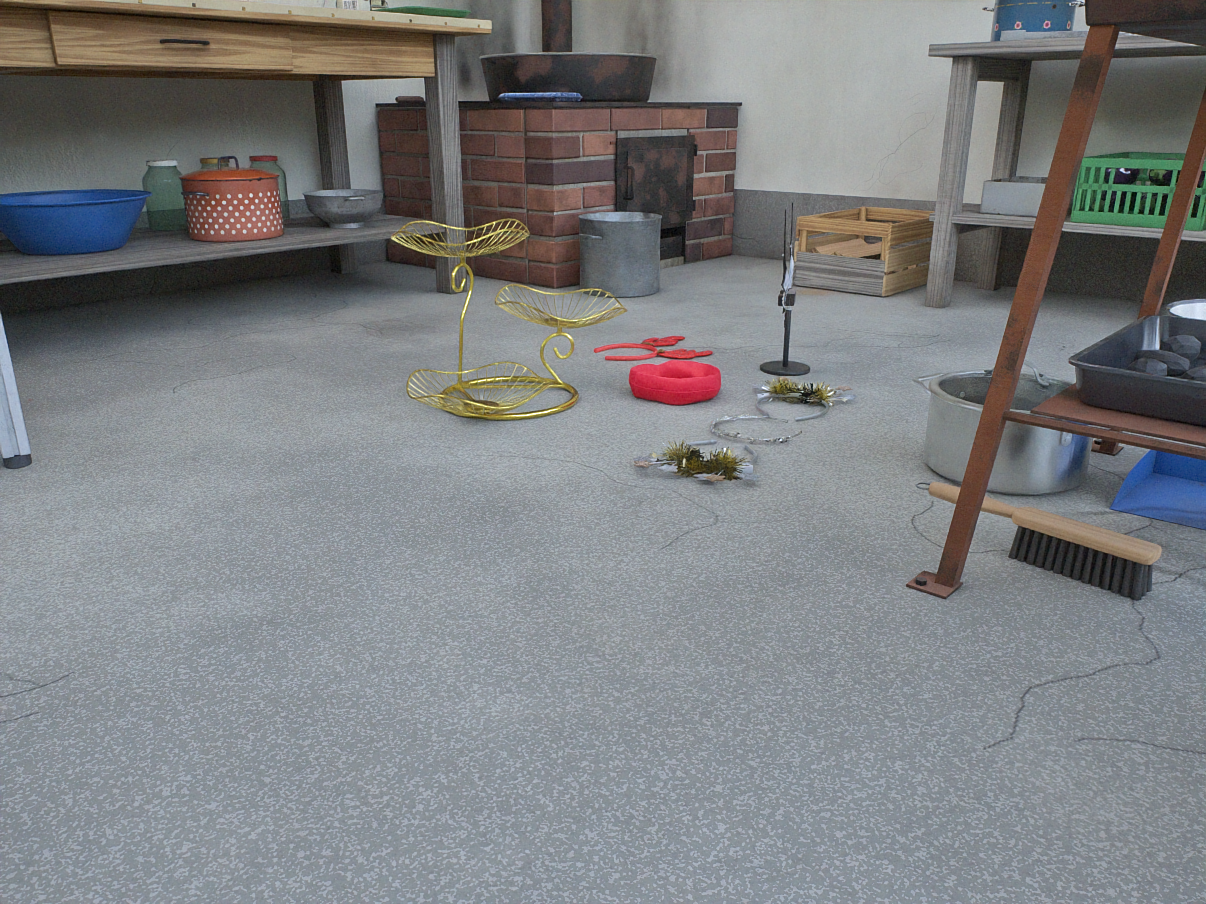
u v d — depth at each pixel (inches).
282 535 51.60
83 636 41.80
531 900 27.82
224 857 29.45
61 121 107.27
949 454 57.94
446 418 70.90
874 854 29.48
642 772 33.15
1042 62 112.76
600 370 83.65
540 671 39.10
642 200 128.20
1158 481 58.47
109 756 34.06
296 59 96.86
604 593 45.34
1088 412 41.46
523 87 126.57
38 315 106.62
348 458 62.88
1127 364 47.98
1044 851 29.58
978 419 55.85
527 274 123.83
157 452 64.10
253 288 122.12
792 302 80.51
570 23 150.27
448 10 104.16
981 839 30.07
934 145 123.59
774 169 139.90
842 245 124.77
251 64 92.84
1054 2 100.72
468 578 46.83
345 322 102.65
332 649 40.73
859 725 35.62
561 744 34.62
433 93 110.44
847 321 102.33
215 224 99.67
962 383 63.29
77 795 32.13
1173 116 105.43
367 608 44.06
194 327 100.54
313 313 107.18
